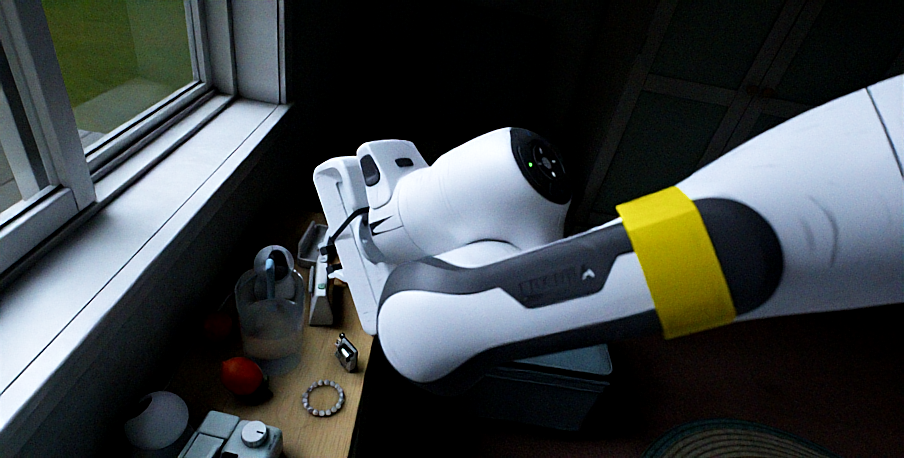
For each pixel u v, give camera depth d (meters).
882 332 2.424
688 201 0.233
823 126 0.228
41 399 0.489
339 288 1.028
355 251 0.515
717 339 2.148
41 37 0.575
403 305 0.317
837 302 0.230
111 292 0.601
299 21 1.224
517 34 1.950
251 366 0.761
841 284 0.221
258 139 1.005
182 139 0.937
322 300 0.894
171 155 0.892
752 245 0.216
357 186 0.491
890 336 2.407
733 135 1.854
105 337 0.609
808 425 1.826
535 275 0.269
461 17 1.927
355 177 0.492
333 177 0.514
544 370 1.400
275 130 1.087
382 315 0.331
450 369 0.309
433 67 2.001
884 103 0.215
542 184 0.348
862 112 0.220
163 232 0.712
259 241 1.109
